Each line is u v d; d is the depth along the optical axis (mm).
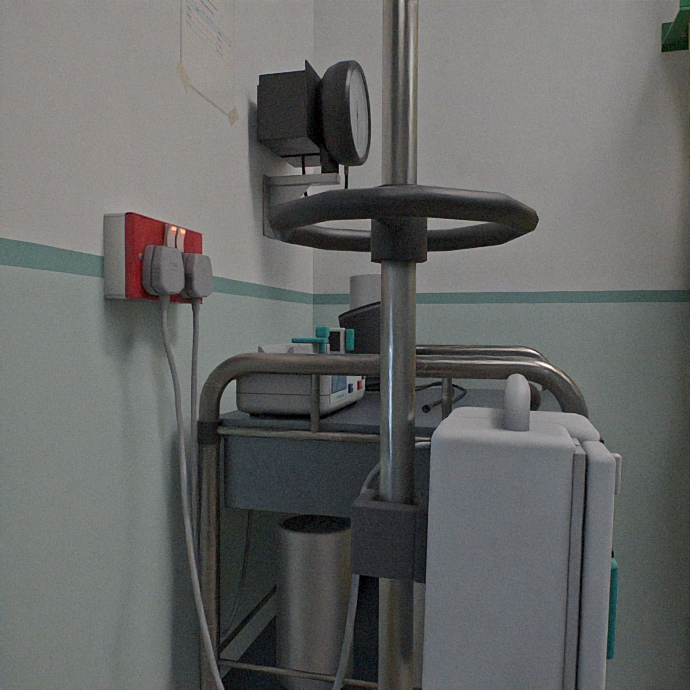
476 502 374
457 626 379
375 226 432
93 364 622
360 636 923
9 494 520
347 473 732
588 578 359
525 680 370
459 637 379
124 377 672
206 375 852
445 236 504
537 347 1191
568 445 361
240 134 948
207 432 746
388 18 428
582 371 1172
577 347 1173
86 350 611
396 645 438
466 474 375
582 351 1171
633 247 1143
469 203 359
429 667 385
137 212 691
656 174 1129
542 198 1180
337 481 735
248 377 763
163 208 743
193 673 828
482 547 374
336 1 1269
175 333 773
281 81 955
